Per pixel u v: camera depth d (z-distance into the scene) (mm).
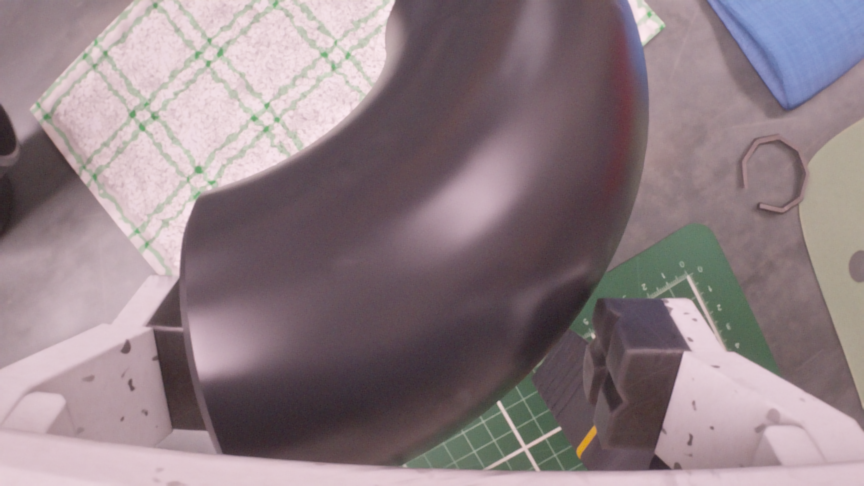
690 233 279
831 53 259
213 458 52
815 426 68
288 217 79
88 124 277
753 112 280
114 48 275
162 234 279
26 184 282
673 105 280
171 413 90
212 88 276
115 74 276
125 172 278
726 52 279
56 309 284
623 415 89
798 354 284
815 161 280
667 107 280
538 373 269
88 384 75
